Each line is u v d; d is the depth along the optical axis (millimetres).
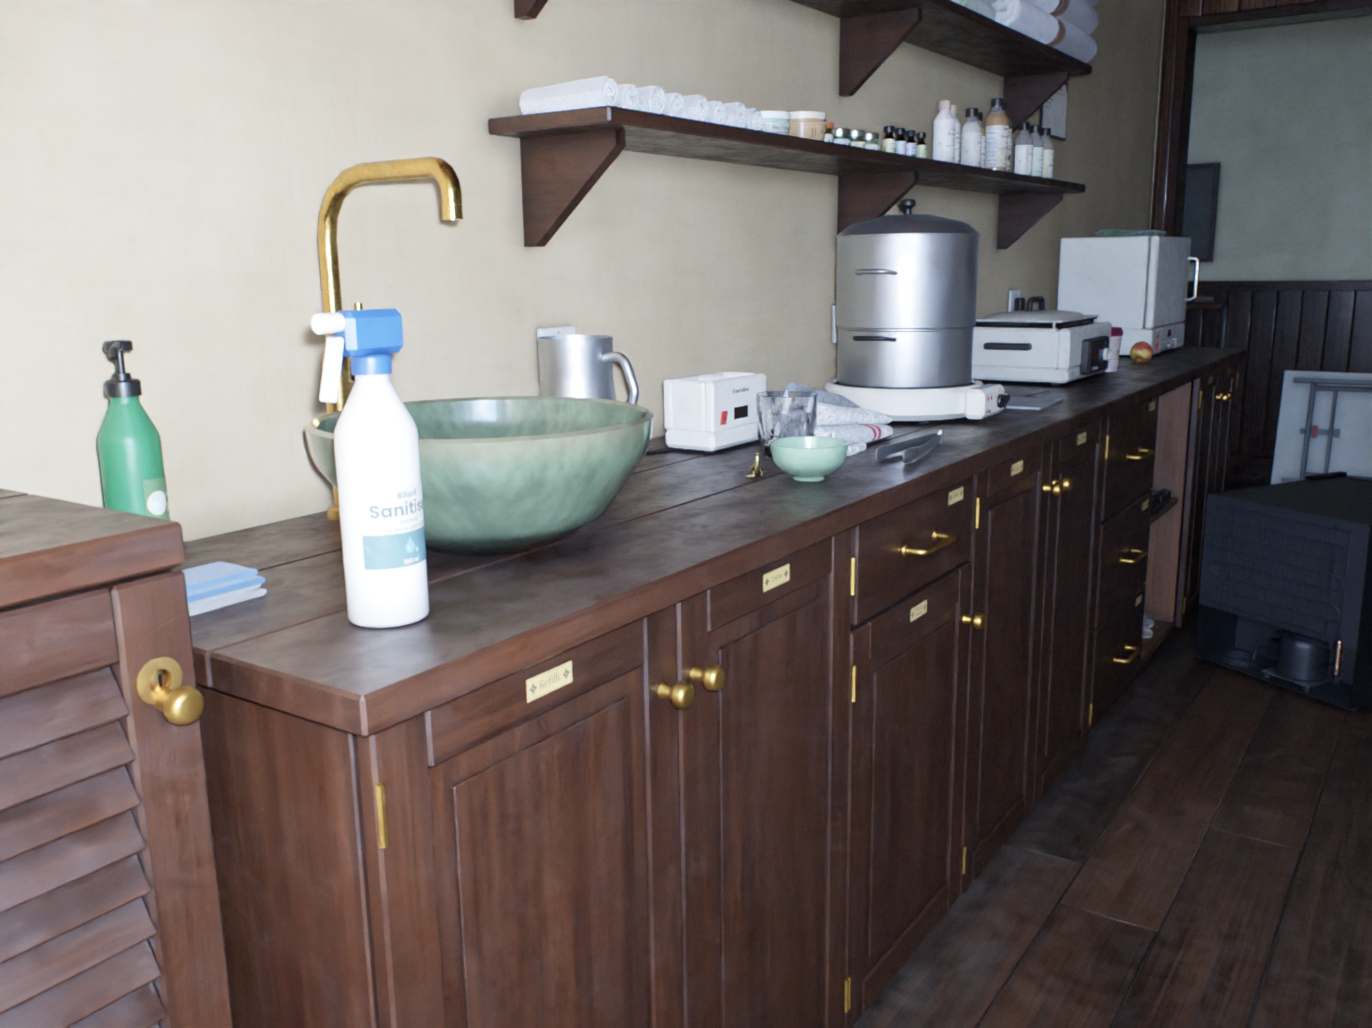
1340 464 5644
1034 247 3647
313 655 902
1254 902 2106
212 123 1286
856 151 2097
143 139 1223
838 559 1465
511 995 1018
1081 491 2379
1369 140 5435
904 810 1748
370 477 937
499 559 1190
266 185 1351
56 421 1179
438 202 1573
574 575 1124
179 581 828
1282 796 2518
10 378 1137
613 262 1901
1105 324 2915
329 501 1474
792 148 1910
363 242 1476
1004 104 2962
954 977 1899
